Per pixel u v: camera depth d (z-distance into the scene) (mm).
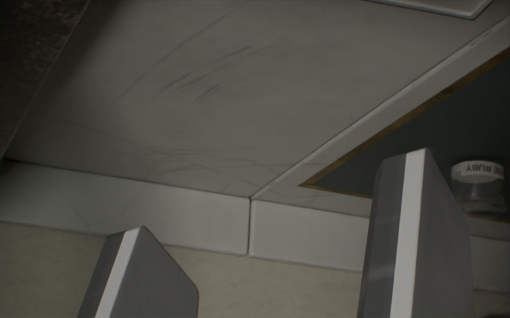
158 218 801
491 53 574
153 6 536
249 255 829
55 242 782
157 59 597
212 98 650
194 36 568
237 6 534
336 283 868
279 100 650
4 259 764
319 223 854
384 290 150
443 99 638
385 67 599
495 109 649
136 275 184
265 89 635
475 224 883
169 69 610
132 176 795
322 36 564
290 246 840
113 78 624
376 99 643
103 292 179
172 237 803
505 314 928
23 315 761
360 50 579
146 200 800
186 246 808
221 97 648
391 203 162
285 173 783
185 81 626
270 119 680
